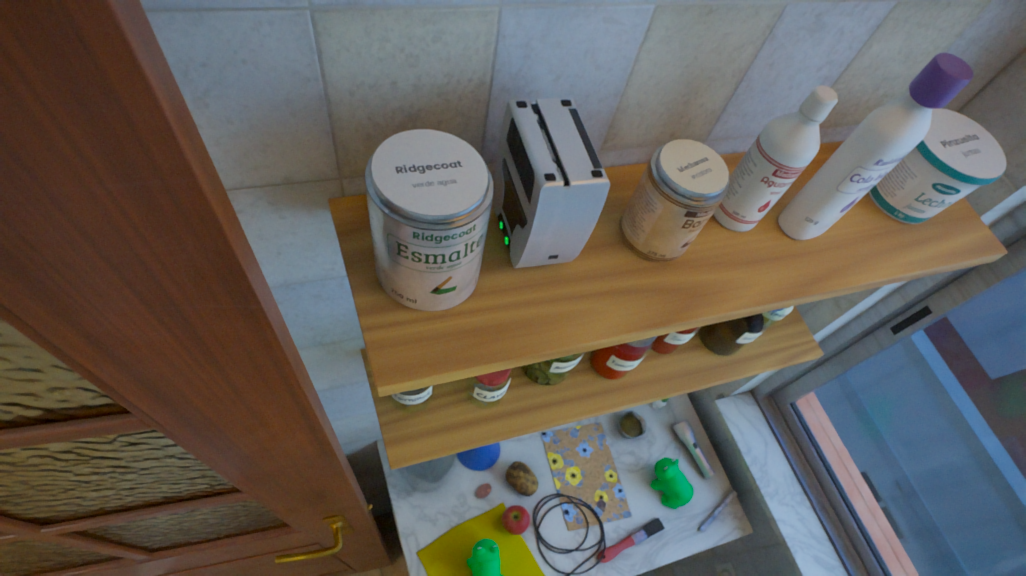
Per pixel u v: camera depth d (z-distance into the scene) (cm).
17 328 28.9
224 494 68.8
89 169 20.9
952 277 84.9
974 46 60.3
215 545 92.7
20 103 18.1
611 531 120.0
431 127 47.1
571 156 41.1
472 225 38.7
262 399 43.2
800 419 124.9
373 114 44.1
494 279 50.0
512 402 79.7
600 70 47.2
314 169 47.3
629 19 43.5
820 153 66.8
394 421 75.2
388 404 76.1
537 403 80.4
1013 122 66.3
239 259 27.7
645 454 129.4
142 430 44.4
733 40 48.8
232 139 42.2
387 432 74.4
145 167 21.4
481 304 48.6
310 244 55.8
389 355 44.9
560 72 46.1
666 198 47.3
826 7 48.7
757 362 91.0
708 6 44.8
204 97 38.5
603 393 83.1
